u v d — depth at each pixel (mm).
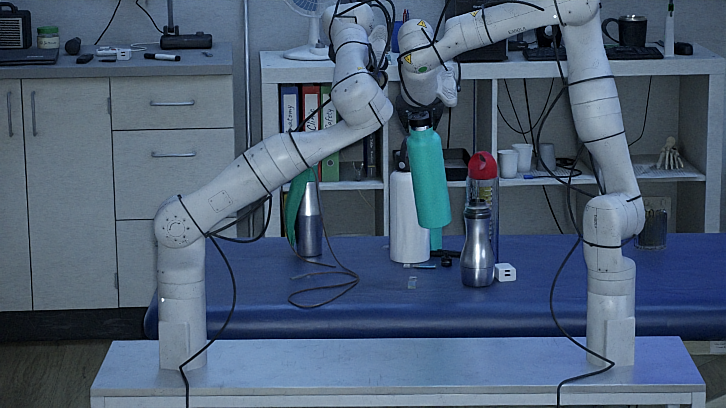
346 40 3597
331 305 3851
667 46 5956
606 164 3540
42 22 6150
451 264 4137
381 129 5969
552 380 3475
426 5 6232
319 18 6215
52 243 5798
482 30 3518
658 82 6349
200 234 3496
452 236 4421
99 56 5877
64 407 5295
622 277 3517
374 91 3435
